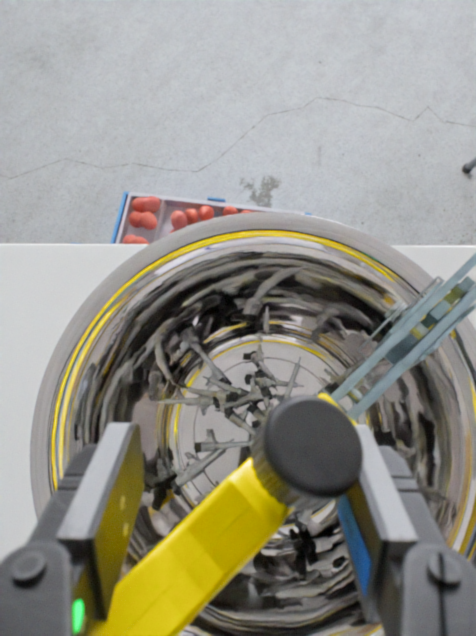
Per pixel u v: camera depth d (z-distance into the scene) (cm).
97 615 8.7
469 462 25.7
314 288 32.4
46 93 148.9
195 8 153.1
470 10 144.0
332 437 9.5
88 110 145.9
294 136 137.4
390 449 10.8
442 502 26.8
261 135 138.4
